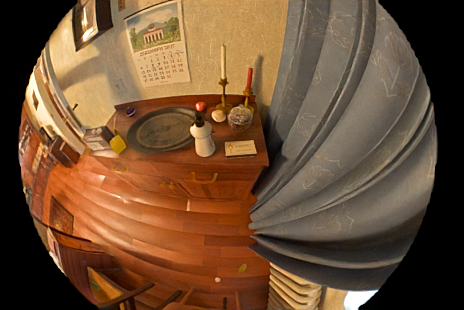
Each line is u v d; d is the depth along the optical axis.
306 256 0.179
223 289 0.602
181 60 0.499
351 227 0.121
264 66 0.527
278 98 0.570
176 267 0.710
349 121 0.143
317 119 0.310
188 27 0.373
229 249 0.849
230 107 0.631
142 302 0.327
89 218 0.784
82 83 0.446
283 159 0.536
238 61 0.515
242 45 0.450
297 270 0.202
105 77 0.485
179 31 0.381
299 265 0.231
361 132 0.131
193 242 0.875
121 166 0.548
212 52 0.480
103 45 0.317
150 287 0.470
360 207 0.115
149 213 0.996
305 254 0.191
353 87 0.125
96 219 0.813
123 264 0.592
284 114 0.456
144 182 0.731
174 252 0.799
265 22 0.351
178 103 0.680
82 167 1.201
